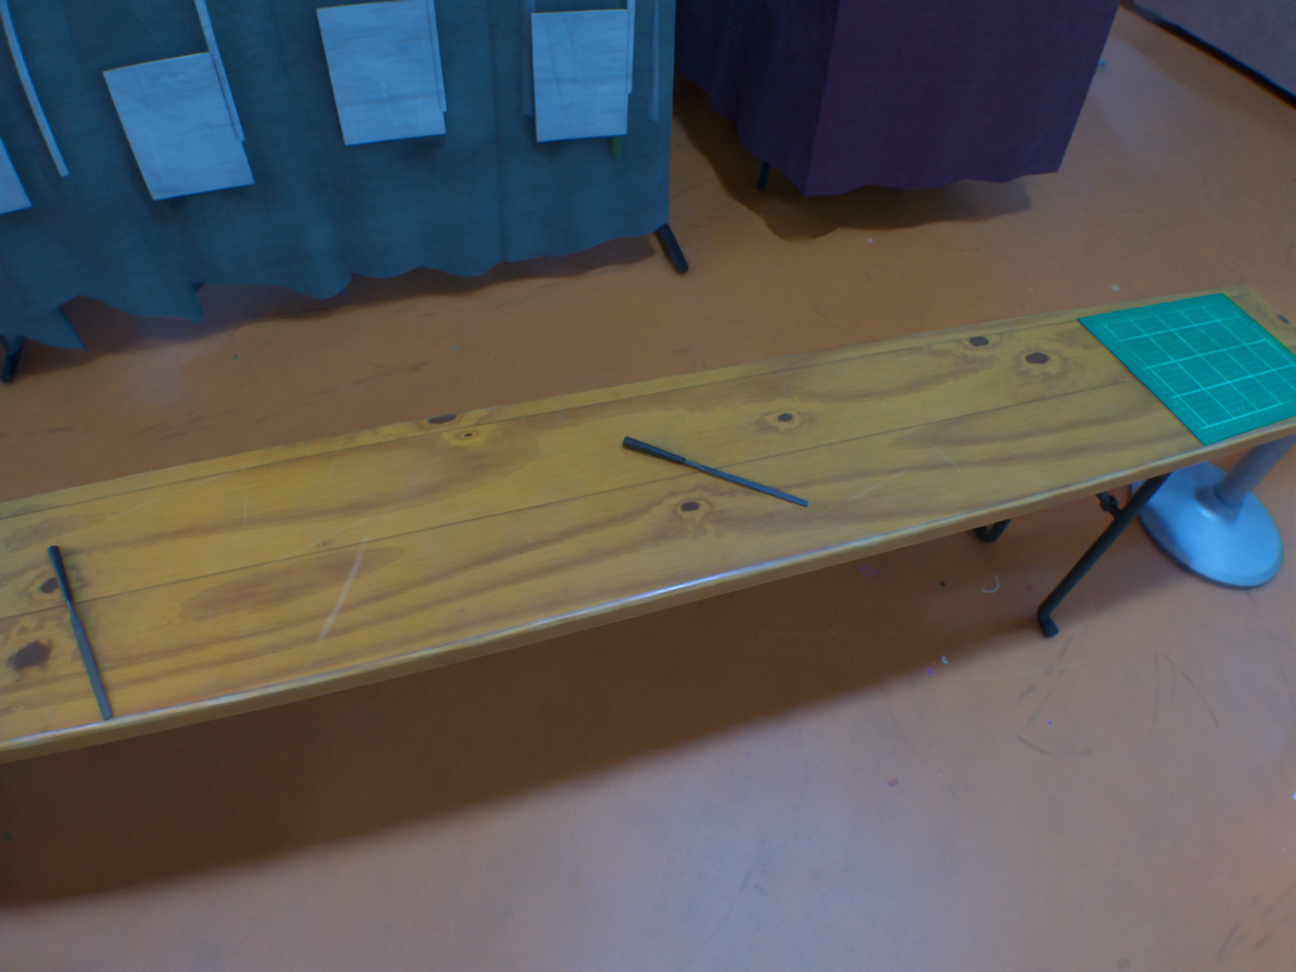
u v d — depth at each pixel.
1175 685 1.058
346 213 1.336
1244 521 1.240
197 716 0.490
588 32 1.221
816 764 0.957
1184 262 1.924
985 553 1.205
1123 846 0.896
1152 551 1.230
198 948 0.753
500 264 1.660
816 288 1.678
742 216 1.870
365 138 1.222
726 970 0.791
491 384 1.396
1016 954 0.809
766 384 0.740
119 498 0.593
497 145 1.350
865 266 1.754
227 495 0.604
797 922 0.828
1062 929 0.828
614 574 0.579
